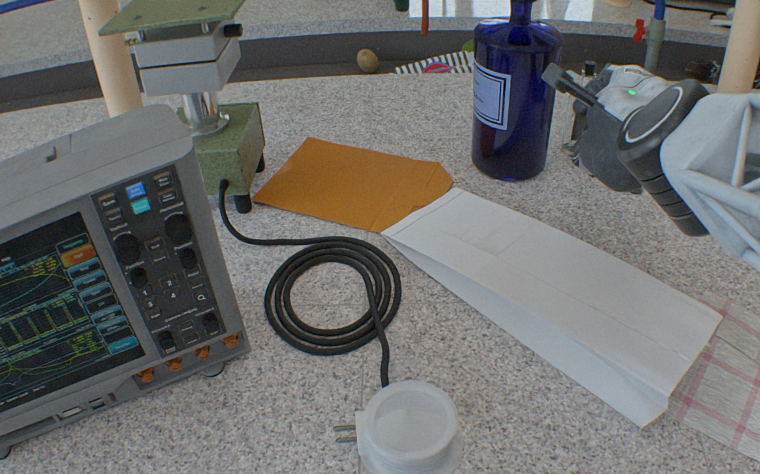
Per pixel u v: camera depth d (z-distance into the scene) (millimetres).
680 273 606
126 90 798
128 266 411
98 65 762
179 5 570
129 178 372
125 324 442
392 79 954
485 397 511
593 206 696
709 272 604
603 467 449
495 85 651
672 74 1188
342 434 490
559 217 683
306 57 1230
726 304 561
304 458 474
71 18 1395
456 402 509
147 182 380
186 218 411
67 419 485
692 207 299
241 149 656
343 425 466
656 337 477
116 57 760
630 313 504
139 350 464
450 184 728
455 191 705
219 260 456
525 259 582
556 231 613
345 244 655
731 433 454
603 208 693
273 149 814
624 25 1150
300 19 1187
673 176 296
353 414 505
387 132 832
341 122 858
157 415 506
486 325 571
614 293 527
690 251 631
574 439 472
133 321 444
